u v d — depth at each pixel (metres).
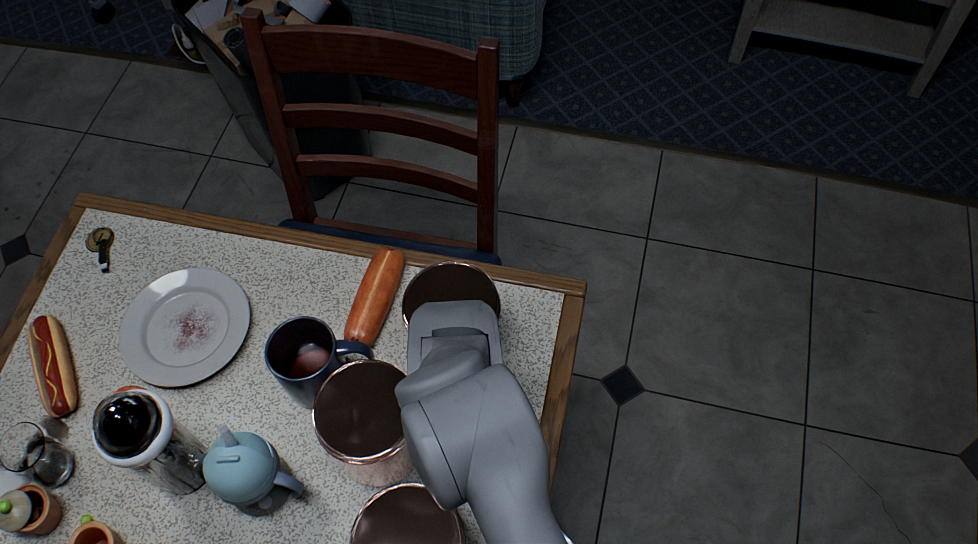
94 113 2.212
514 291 1.012
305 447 0.918
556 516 1.590
